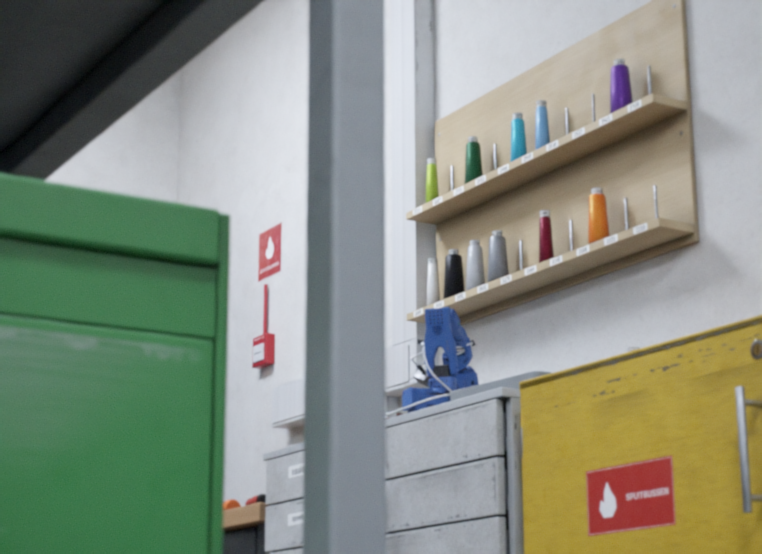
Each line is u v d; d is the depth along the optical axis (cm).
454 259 354.5
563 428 244.9
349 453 58.2
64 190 60.2
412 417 284.5
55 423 58.3
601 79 324.4
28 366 58.3
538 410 251.3
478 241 349.0
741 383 211.9
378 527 58.2
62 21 81.2
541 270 319.3
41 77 88.6
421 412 282.0
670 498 221.0
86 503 58.2
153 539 59.3
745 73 288.6
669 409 223.9
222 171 493.0
